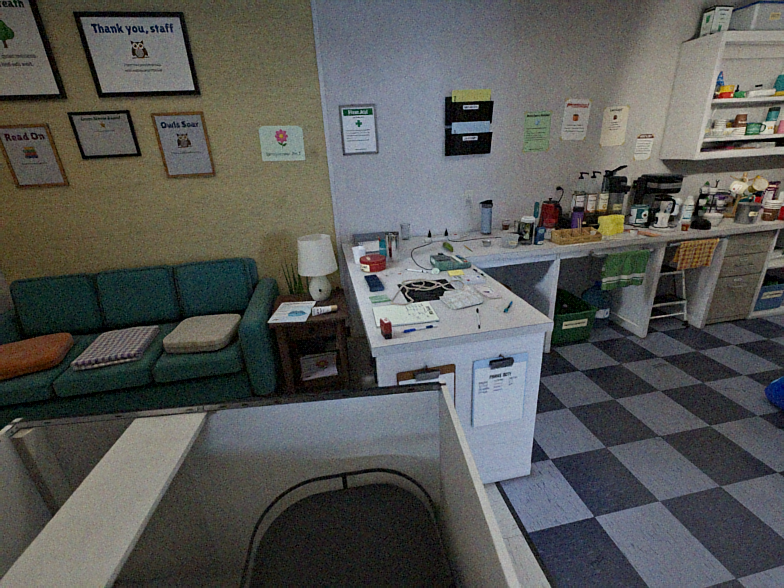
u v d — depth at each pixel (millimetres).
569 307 3026
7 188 2246
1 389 1839
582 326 2742
